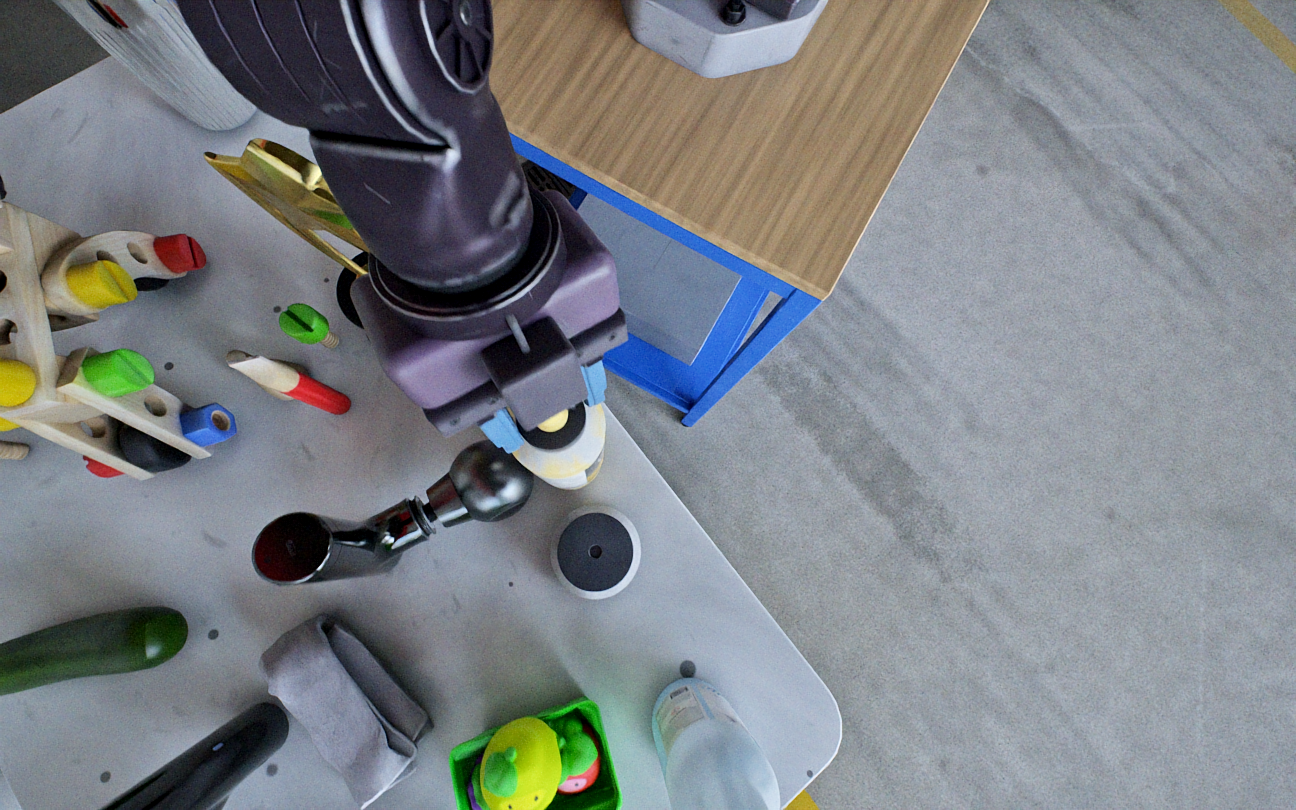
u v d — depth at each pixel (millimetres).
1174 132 1440
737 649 425
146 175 485
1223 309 1340
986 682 1136
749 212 502
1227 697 1153
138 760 392
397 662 412
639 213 531
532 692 411
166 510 427
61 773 388
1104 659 1157
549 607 425
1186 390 1292
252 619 414
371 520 373
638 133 514
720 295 1019
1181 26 1513
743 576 1156
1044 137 1421
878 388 1260
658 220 525
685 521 444
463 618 420
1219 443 1268
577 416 268
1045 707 1132
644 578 432
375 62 99
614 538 409
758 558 1165
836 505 1198
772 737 413
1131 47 1491
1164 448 1260
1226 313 1338
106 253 384
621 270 1020
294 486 435
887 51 545
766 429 1227
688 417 1127
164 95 449
